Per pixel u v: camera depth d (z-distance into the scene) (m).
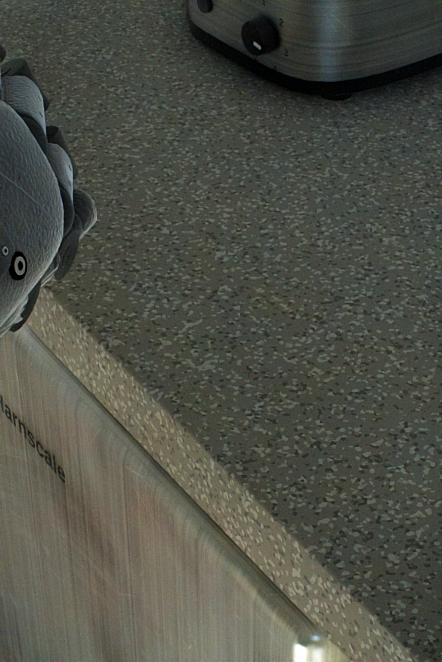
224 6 1.031
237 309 0.835
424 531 0.700
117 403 0.818
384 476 0.729
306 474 0.731
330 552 0.690
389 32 0.996
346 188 0.930
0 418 0.987
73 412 0.876
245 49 1.029
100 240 0.888
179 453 0.773
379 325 0.822
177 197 0.923
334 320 0.826
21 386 0.934
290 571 0.712
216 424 0.760
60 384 0.884
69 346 0.848
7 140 0.480
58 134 0.549
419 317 0.827
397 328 0.820
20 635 1.112
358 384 0.783
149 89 1.030
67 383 0.880
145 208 0.914
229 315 0.830
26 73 0.542
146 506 0.831
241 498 0.730
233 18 1.028
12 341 0.923
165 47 1.078
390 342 0.810
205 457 0.749
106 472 0.863
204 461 0.751
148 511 0.831
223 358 0.801
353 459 0.739
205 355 0.803
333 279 0.856
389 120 0.994
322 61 0.993
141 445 0.834
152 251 0.879
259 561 0.736
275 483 0.726
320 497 0.718
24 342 0.913
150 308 0.836
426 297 0.842
